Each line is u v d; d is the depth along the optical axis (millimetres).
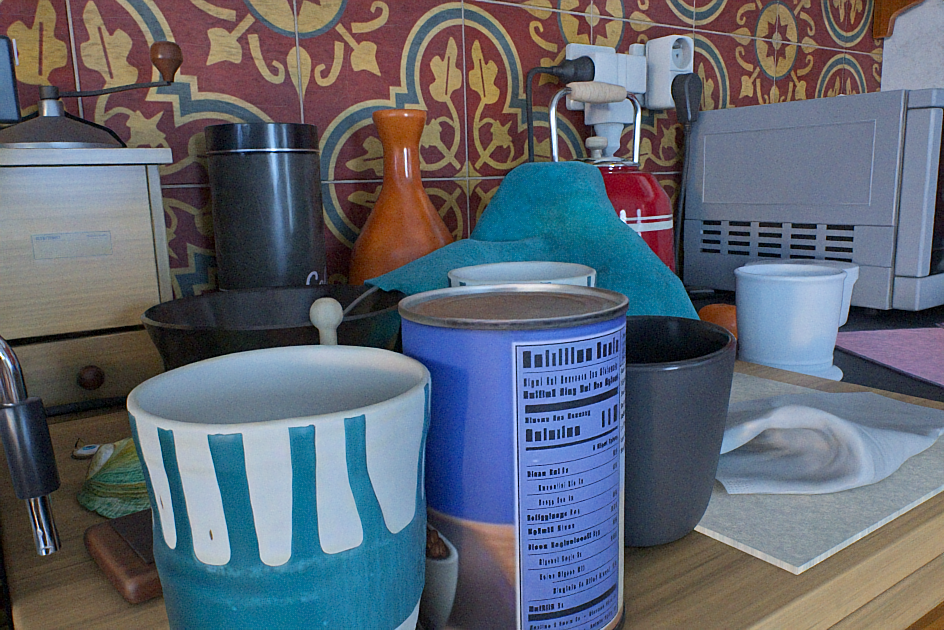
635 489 287
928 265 822
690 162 1044
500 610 229
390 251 699
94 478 372
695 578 283
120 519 317
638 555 302
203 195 701
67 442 457
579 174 605
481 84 863
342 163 777
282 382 241
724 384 287
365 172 793
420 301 265
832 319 597
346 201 785
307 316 562
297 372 242
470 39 846
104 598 281
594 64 886
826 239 903
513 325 210
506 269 439
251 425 167
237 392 234
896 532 315
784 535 308
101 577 297
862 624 296
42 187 506
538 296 268
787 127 917
